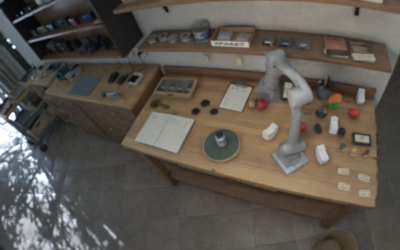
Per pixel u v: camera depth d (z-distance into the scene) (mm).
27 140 2885
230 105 1374
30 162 2770
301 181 989
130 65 1821
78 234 1924
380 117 1816
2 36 2930
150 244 1728
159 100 1559
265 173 1066
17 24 1585
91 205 2096
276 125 1135
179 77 1670
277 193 1565
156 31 1414
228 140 1203
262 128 1222
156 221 1844
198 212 1807
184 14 1236
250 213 1690
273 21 1059
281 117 1231
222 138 1135
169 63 1666
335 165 981
